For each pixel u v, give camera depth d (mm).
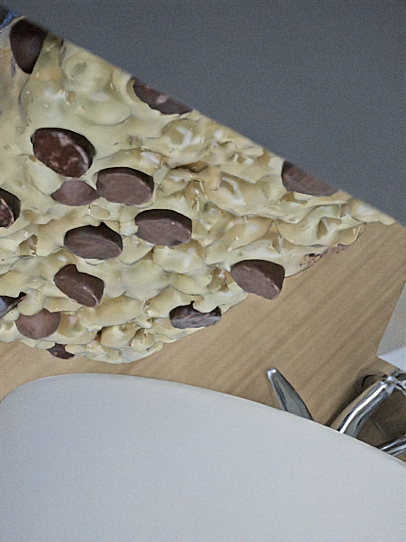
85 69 130
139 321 178
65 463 206
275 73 68
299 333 307
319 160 73
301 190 144
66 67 131
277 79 68
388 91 65
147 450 201
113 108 133
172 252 162
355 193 74
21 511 205
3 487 211
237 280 163
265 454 199
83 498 201
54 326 177
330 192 144
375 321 320
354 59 64
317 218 153
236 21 65
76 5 70
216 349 294
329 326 312
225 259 161
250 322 300
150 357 285
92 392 210
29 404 219
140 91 129
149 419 204
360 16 61
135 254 161
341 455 200
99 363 278
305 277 311
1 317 175
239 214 150
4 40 144
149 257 164
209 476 198
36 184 145
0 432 222
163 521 196
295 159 74
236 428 201
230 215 155
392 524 200
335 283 315
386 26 61
